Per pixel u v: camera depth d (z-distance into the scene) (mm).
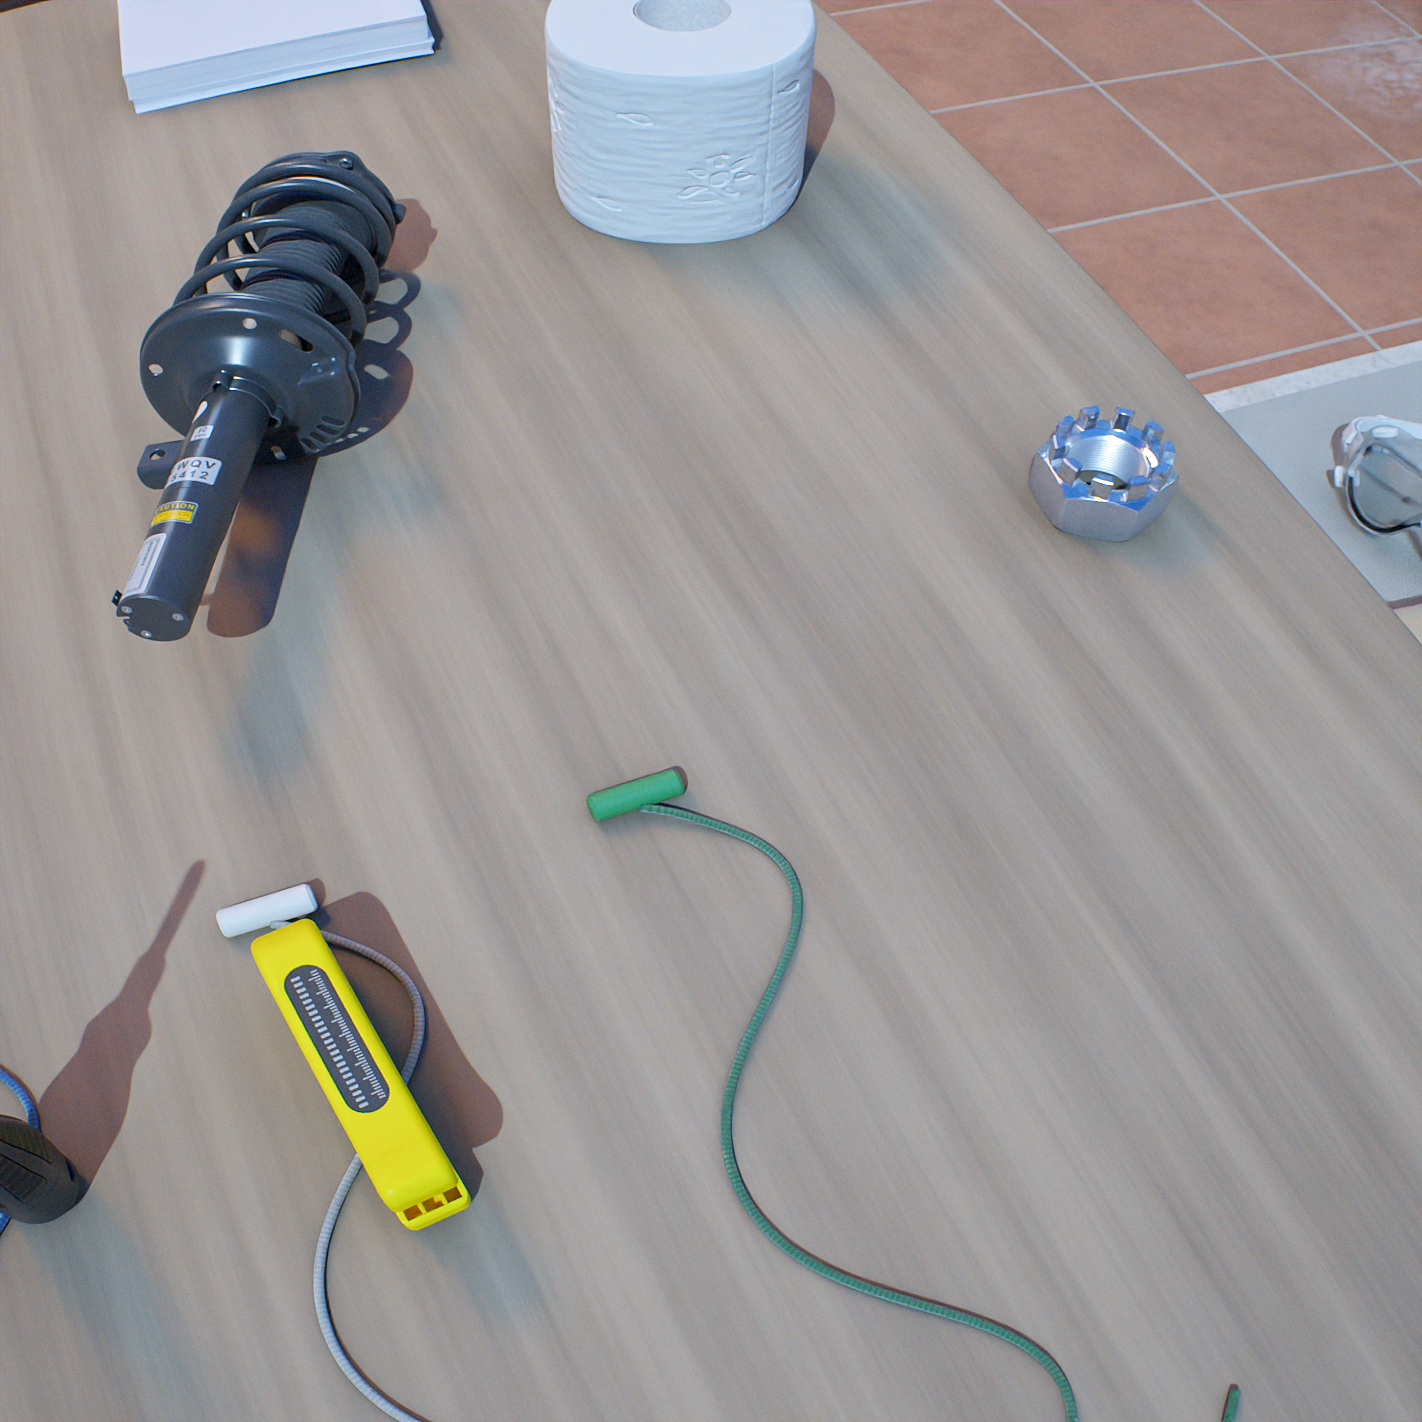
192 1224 422
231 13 751
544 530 573
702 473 591
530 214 683
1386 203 1905
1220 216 1870
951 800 509
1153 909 487
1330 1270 419
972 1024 464
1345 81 2080
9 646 539
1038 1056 458
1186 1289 416
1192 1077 454
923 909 486
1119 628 551
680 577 561
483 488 585
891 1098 450
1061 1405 398
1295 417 1219
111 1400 392
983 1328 408
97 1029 456
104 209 688
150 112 735
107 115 735
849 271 662
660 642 544
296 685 531
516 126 724
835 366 627
